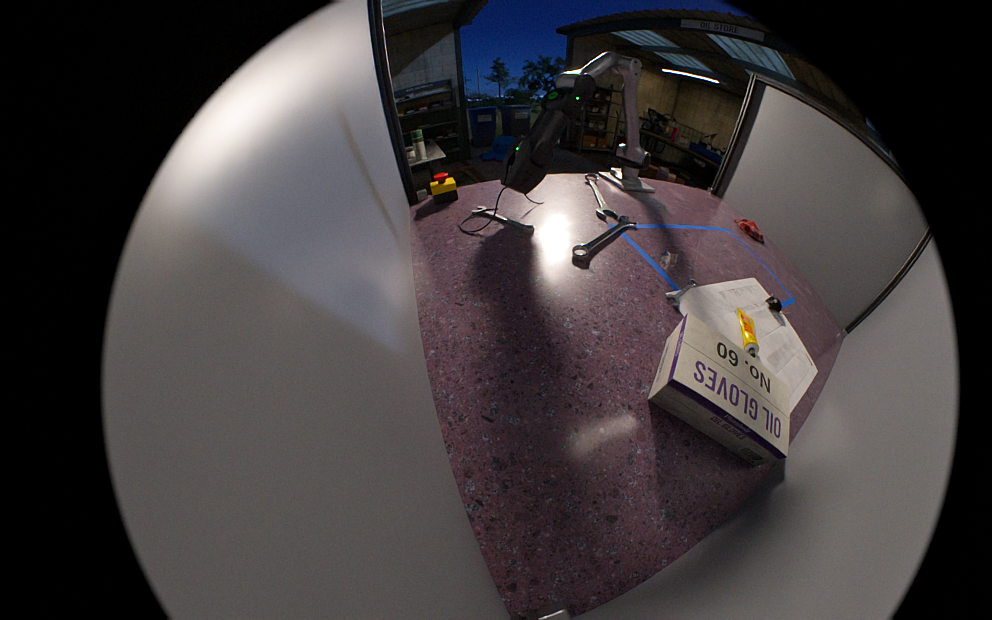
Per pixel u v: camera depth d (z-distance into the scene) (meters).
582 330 0.339
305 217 0.071
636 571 0.207
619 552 0.218
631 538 0.224
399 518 0.106
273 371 0.051
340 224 0.115
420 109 1.861
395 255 0.278
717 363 0.246
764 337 0.356
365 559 0.064
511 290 0.371
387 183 0.282
